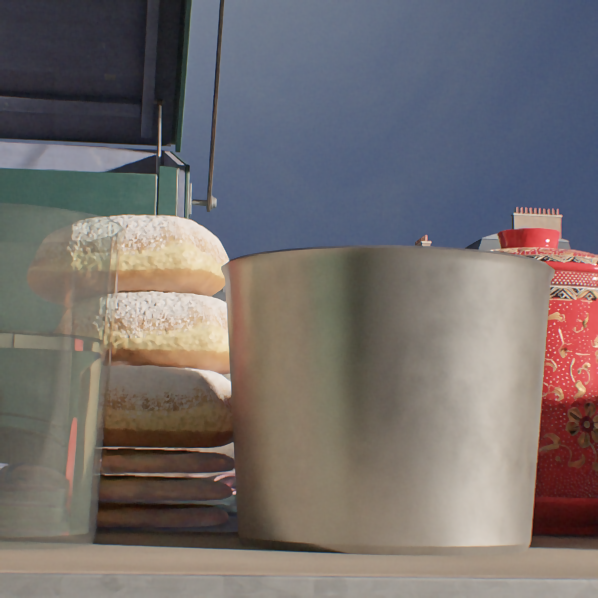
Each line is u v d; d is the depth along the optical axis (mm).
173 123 2908
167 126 2906
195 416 583
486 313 466
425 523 457
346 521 458
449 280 461
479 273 465
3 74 2786
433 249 459
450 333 460
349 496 458
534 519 607
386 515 456
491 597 379
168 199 2241
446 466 459
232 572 374
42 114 2864
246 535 490
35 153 2875
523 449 481
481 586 379
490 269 467
